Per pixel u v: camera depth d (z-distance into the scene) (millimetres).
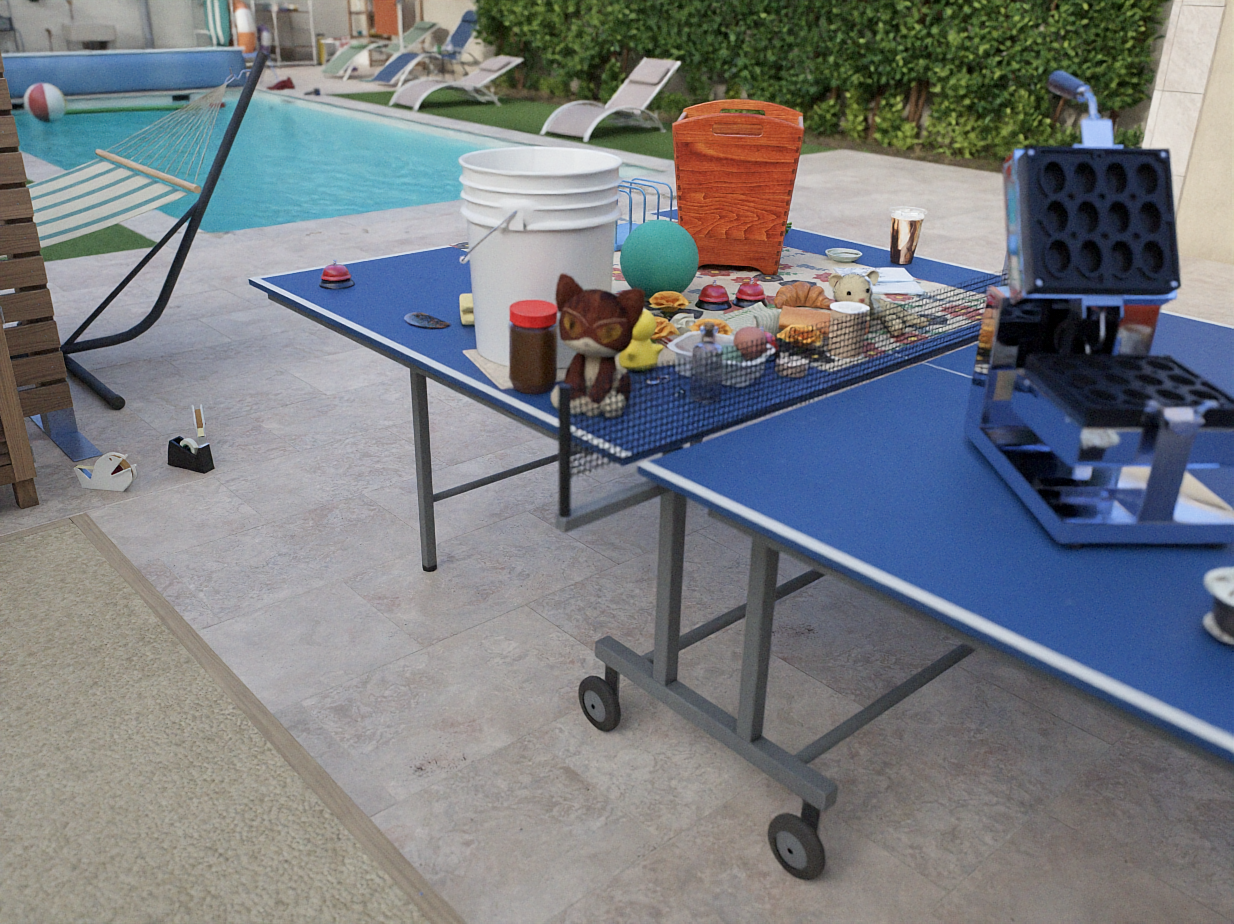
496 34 14240
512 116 11677
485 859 1921
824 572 1455
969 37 9712
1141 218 1579
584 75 13069
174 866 1892
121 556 2873
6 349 2912
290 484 3294
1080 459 1397
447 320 2308
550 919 1803
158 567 2827
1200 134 5418
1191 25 5283
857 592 2777
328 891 1848
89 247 5967
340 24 17779
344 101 12654
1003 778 2141
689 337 2223
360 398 3960
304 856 1919
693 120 2543
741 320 2329
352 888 1854
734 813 2037
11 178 3230
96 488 3237
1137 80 8608
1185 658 1203
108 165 4366
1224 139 5342
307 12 16619
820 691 2390
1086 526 1412
